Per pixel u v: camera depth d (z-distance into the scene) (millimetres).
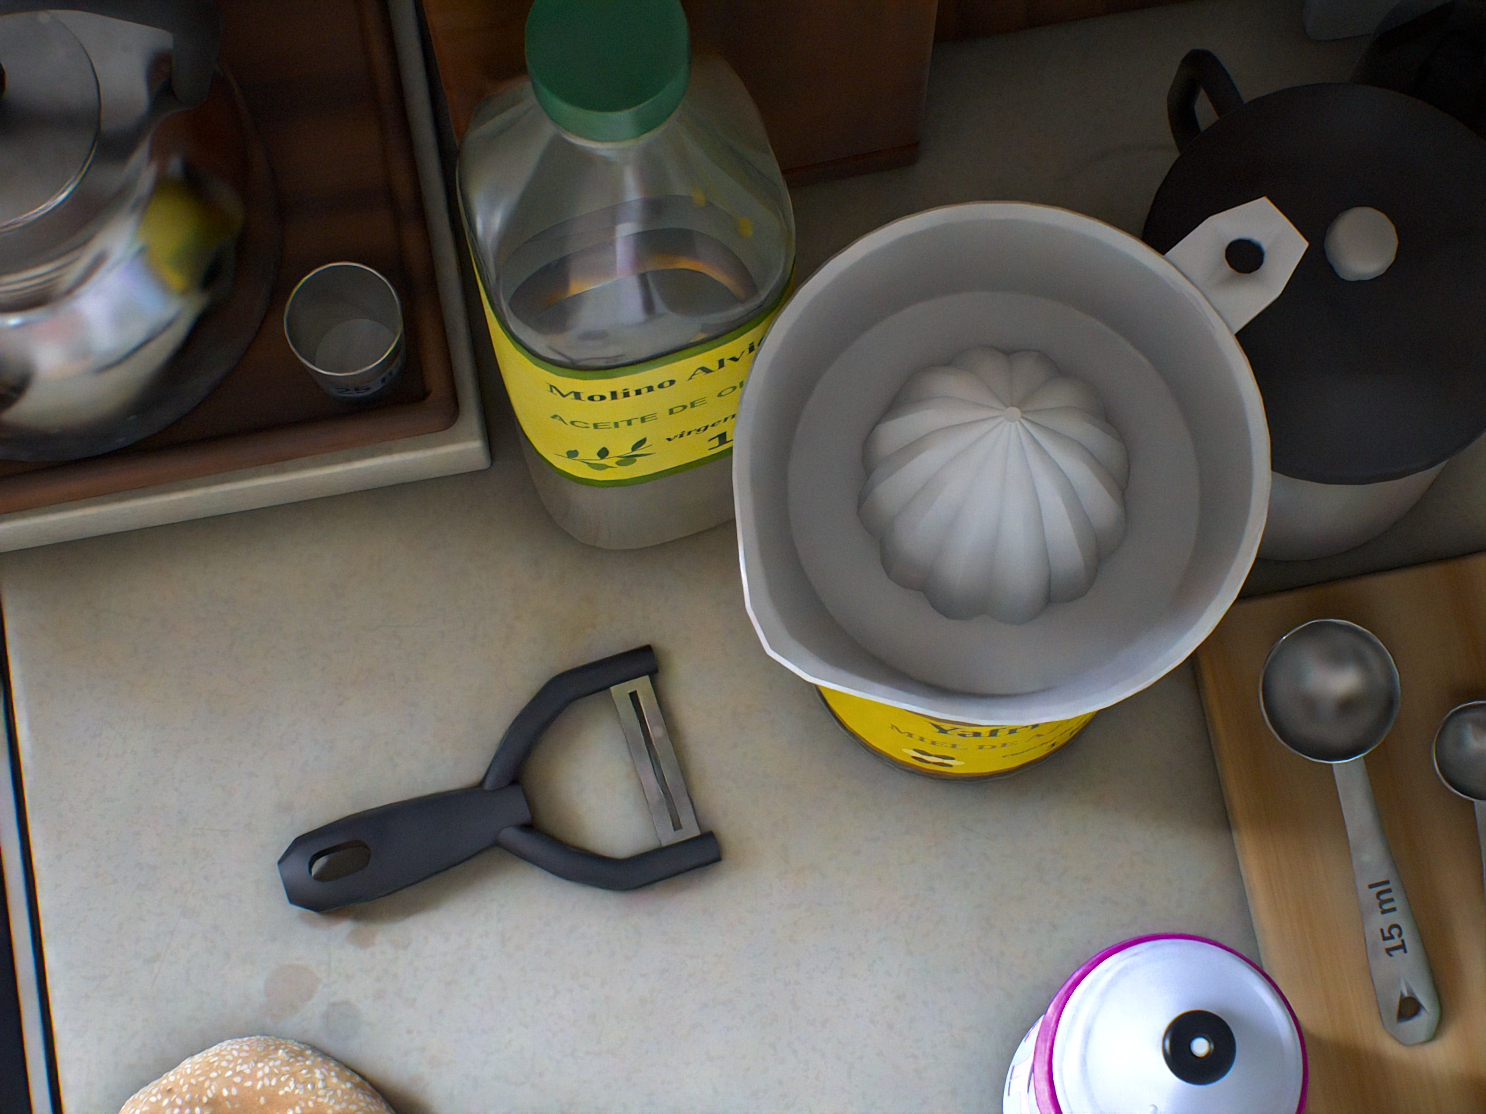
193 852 948
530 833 940
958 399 776
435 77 1008
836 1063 933
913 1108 930
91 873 947
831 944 942
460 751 956
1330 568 969
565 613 966
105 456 947
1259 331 863
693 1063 933
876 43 902
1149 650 799
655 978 939
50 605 967
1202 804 952
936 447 776
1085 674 812
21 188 858
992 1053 934
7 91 861
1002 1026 936
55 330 873
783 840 949
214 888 946
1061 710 781
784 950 941
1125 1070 780
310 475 951
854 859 948
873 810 951
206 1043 935
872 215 997
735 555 970
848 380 832
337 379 916
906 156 990
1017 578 793
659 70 707
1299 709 941
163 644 964
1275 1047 785
